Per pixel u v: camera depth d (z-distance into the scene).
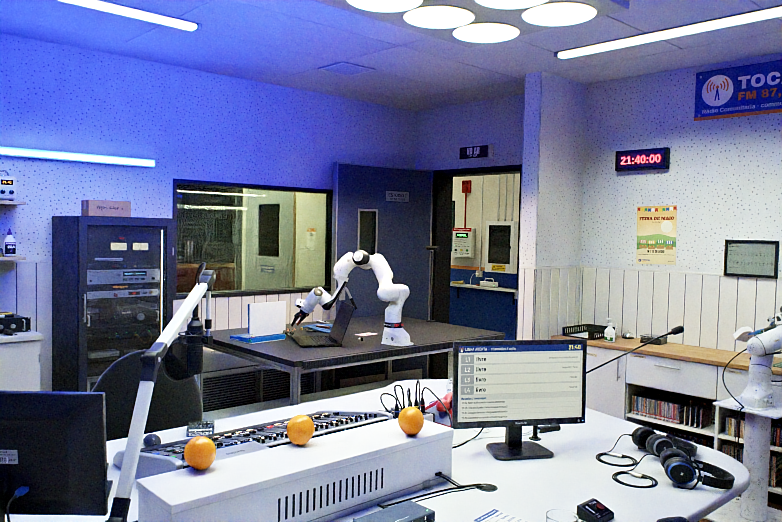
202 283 2.092
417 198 6.311
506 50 4.360
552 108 5.008
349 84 5.487
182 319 1.908
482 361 2.406
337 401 3.133
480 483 2.118
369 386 5.731
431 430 2.147
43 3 3.625
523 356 2.440
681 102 4.757
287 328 4.877
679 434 4.595
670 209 4.822
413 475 2.060
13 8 3.721
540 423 2.458
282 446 1.958
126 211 4.294
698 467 2.128
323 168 5.954
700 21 3.679
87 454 1.641
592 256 5.287
